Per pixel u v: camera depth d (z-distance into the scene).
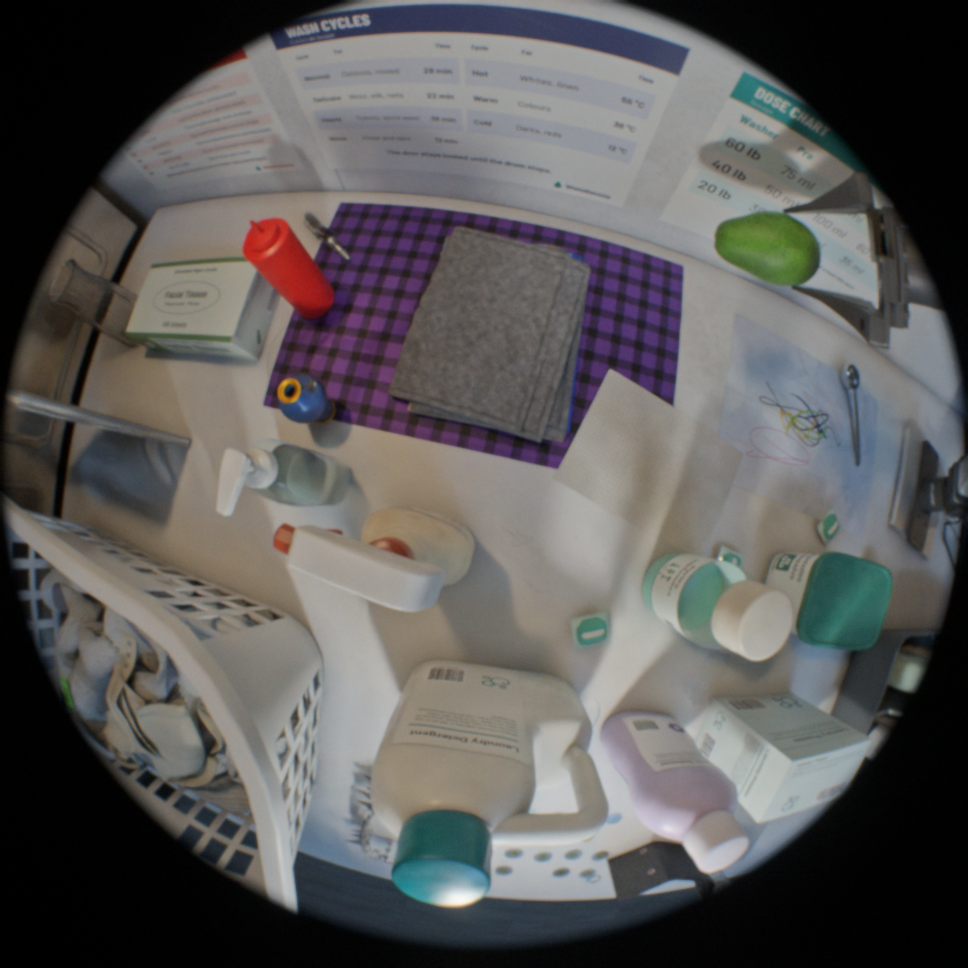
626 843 0.438
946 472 0.483
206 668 0.211
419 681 0.396
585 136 0.351
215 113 0.319
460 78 0.295
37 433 0.412
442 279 0.476
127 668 0.308
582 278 0.487
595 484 0.483
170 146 0.364
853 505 0.479
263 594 0.474
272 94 0.307
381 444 0.489
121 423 0.344
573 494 0.484
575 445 0.487
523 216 0.515
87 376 0.502
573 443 0.487
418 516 0.358
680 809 0.254
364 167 0.463
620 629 0.470
